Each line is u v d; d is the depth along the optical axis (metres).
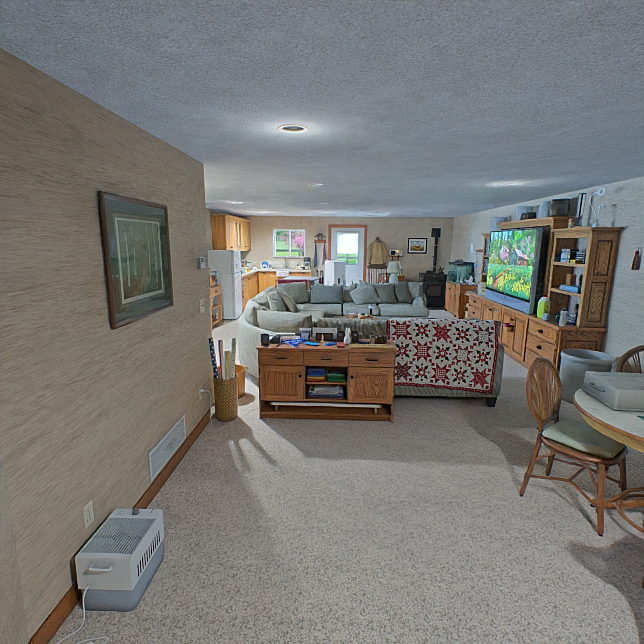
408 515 2.580
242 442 3.482
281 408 4.003
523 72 1.639
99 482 2.126
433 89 1.817
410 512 2.608
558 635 1.823
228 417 3.867
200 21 1.276
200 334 3.614
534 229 5.426
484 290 7.531
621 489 2.685
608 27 1.306
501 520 2.548
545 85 1.774
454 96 1.903
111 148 2.183
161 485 2.841
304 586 2.049
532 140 2.721
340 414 3.887
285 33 1.340
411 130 2.480
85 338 1.982
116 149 2.231
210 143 2.863
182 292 3.184
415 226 11.142
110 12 1.238
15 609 1.544
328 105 2.036
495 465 3.167
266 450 3.353
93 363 2.050
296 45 1.420
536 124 2.354
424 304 7.915
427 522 2.519
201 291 3.620
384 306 7.782
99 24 1.308
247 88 1.822
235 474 3.009
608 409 2.363
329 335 4.013
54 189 1.758
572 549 2.323
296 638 1.788
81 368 1.956
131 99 1.991
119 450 2.311
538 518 2.573
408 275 11.406
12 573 1.534
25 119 1.598
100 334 2.105
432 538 2.385
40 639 1.721
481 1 1.161
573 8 1.200
